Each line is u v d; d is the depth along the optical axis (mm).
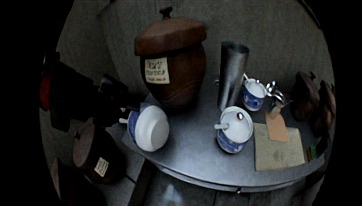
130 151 617
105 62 694
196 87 306
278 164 191
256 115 331
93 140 293
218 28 404
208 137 306
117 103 153
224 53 237
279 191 414
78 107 82
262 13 251
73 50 277
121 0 357
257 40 355
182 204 578
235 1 280
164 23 195
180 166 258
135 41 207
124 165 546
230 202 534
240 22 340
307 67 214
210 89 448
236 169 230
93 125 338
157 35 179
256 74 472
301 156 154
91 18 339
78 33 266
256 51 393
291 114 292
